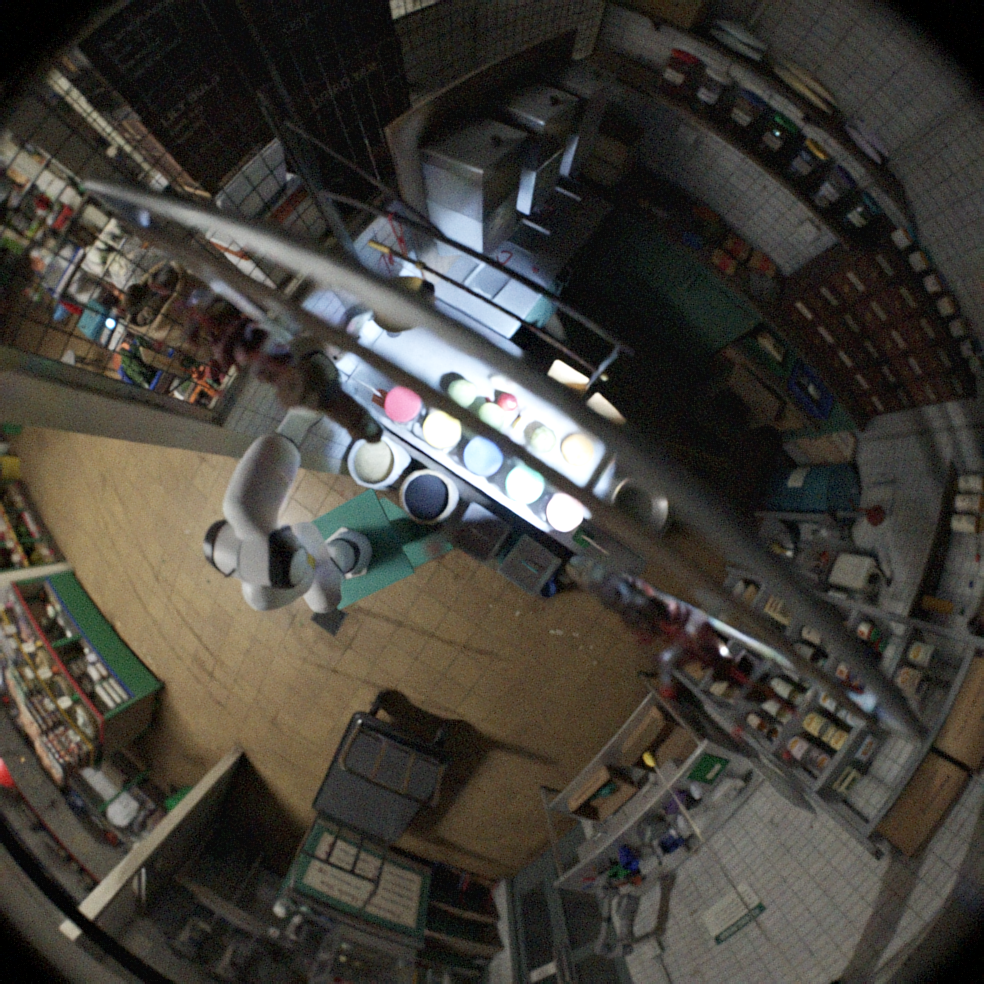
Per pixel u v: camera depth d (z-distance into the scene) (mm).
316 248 150
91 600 2004
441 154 601
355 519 1246
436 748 1841
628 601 369
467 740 2129
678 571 260
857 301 881
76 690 1287
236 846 2114
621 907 1007
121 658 1854
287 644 2075
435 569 2089
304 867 1510
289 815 2115
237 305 531
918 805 372
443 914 1738
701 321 1643
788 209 939
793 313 1213
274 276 709
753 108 564
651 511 1166
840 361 1202
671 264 1418
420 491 1605
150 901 905
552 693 2135
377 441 597
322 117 563
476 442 1069
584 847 1415
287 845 2125
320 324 220
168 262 243
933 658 647
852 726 970
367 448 1591
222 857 1846
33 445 1917
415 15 559
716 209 1215
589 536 1210
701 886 1019
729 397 1936
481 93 571
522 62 538
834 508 1554
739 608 235
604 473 1194
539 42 491
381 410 1226
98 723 1311
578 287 2062
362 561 1189
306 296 757
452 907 1742
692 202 1252
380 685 2101
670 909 1025
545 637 2121
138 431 507
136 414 483
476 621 2106
